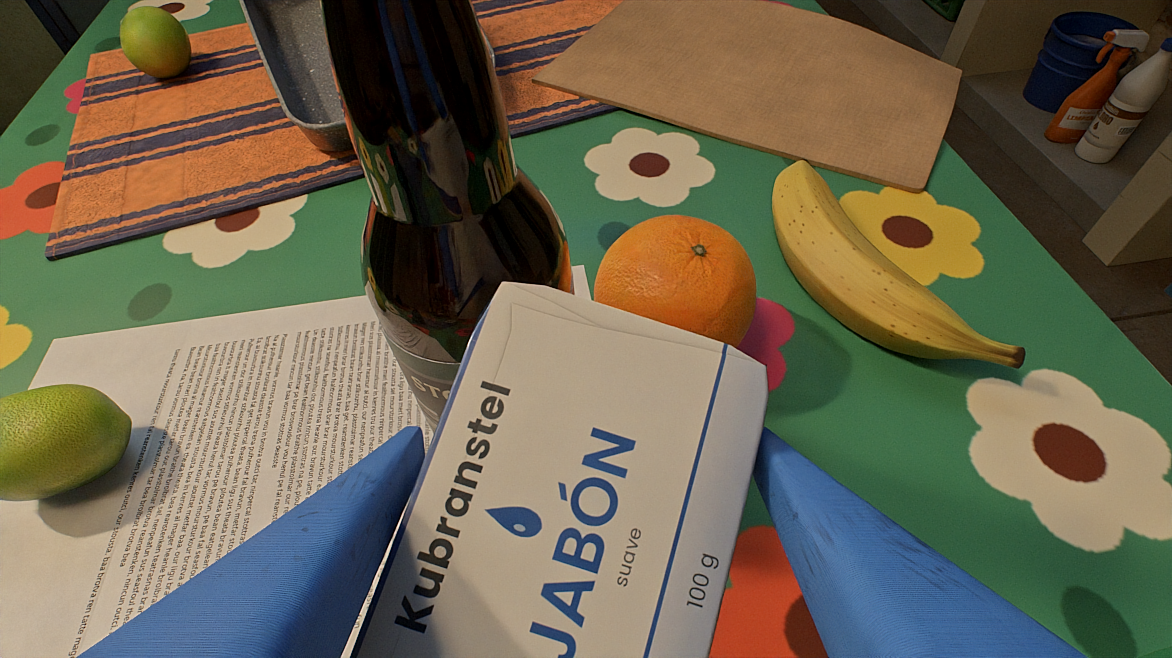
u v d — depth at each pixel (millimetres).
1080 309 318
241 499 267
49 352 324
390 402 296
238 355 318
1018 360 272
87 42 557
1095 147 1442
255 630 72
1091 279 1326
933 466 265
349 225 381
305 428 288
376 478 108
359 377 306
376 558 101
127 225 383
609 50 496
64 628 235
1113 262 1335
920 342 279
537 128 436
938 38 1882
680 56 486
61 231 382
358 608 94
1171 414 277
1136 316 1262
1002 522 249
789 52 483
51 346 326
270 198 395
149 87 493
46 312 343
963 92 1736
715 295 248
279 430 288
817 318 320
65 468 247
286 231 380
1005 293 326
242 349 320
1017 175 1559
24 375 315
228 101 475
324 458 278
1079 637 221
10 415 241
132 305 344
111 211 393
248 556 86
